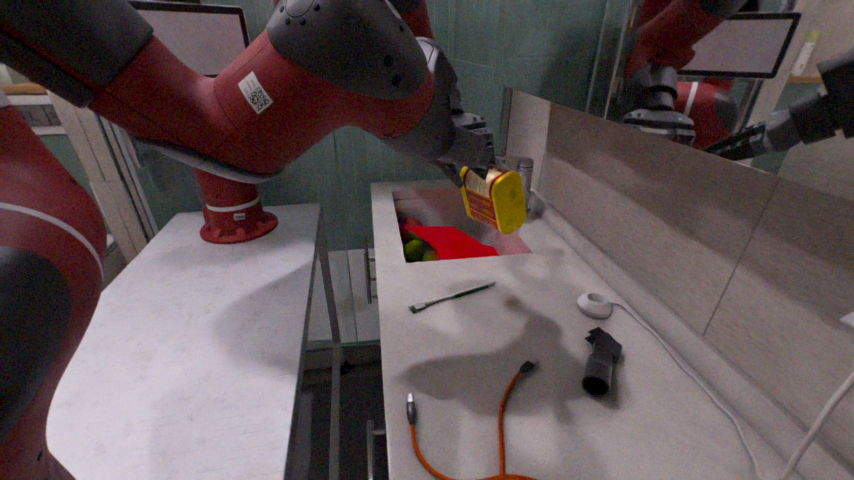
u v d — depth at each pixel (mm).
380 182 1291
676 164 584
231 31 894
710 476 425
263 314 749
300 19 241
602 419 488
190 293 810
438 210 1271
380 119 315
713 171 522
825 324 403
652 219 643
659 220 627
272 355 652
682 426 480
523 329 639
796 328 431
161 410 555
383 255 856
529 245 900
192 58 851
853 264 375
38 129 1638
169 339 686
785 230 435
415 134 353
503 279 772
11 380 238
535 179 1090
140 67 250
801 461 423
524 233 956
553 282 763
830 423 405
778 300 448
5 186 314
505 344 608
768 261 457
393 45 268
